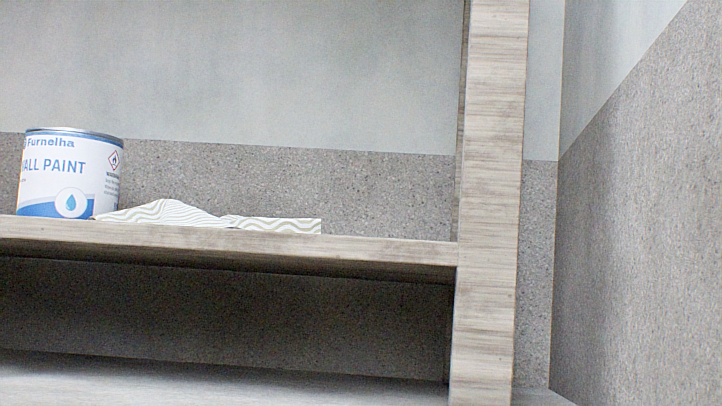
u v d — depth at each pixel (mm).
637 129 846
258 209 1424
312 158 1428
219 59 1460
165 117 1455
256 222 1162
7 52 1490
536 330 1367
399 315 1386
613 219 934
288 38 1455
